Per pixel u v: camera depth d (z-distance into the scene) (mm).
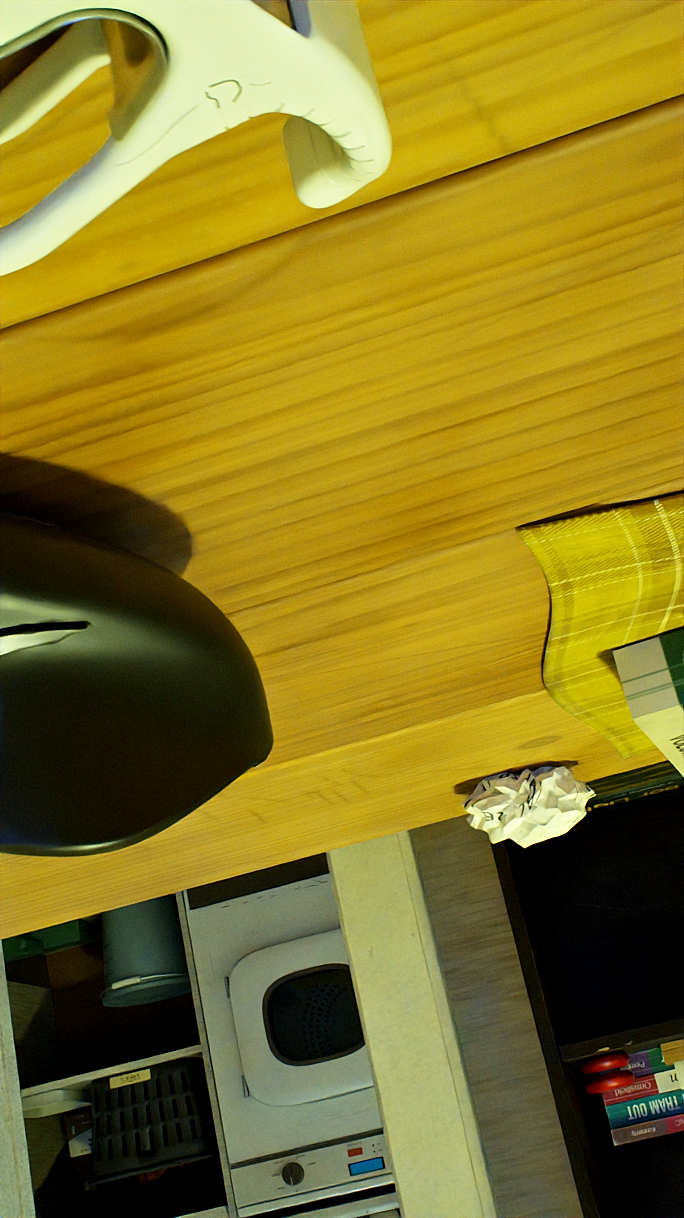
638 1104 1718
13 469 304
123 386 284
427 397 313
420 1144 1919
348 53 182
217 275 258
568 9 217
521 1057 1938
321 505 350
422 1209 1895
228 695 318
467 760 587
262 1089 3719
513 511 376
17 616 282
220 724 316
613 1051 1627
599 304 293
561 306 291
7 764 282
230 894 3935
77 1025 4512
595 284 286
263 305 269
